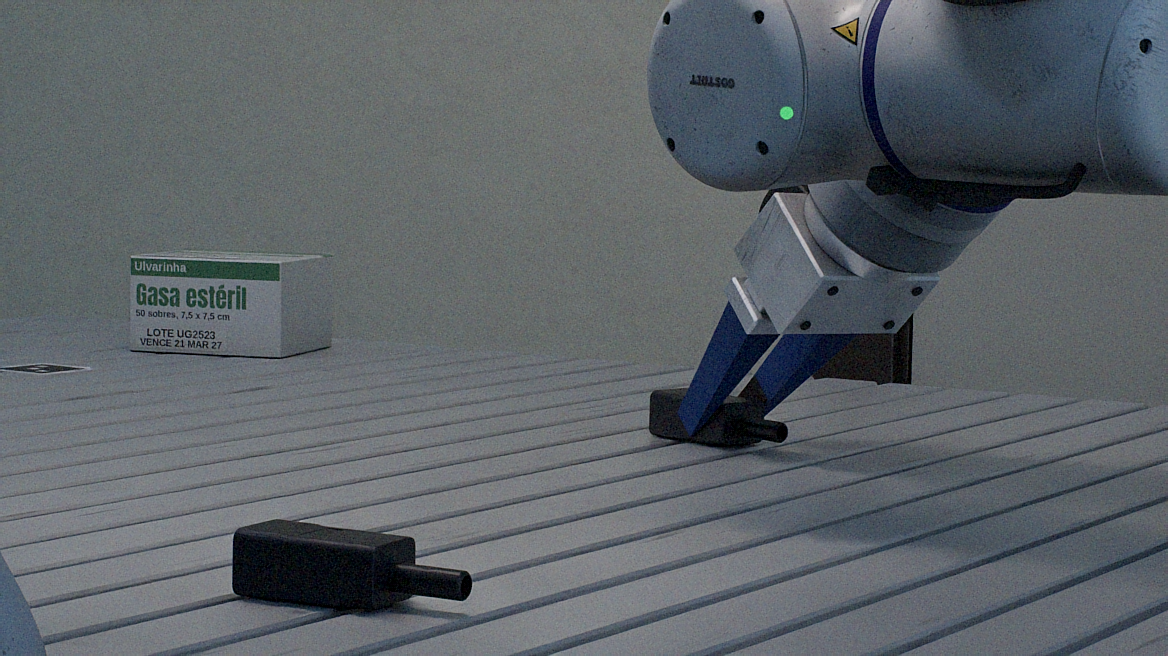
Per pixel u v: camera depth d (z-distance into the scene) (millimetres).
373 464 1359
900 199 1299
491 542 1129
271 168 2271
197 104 2306
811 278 1344
